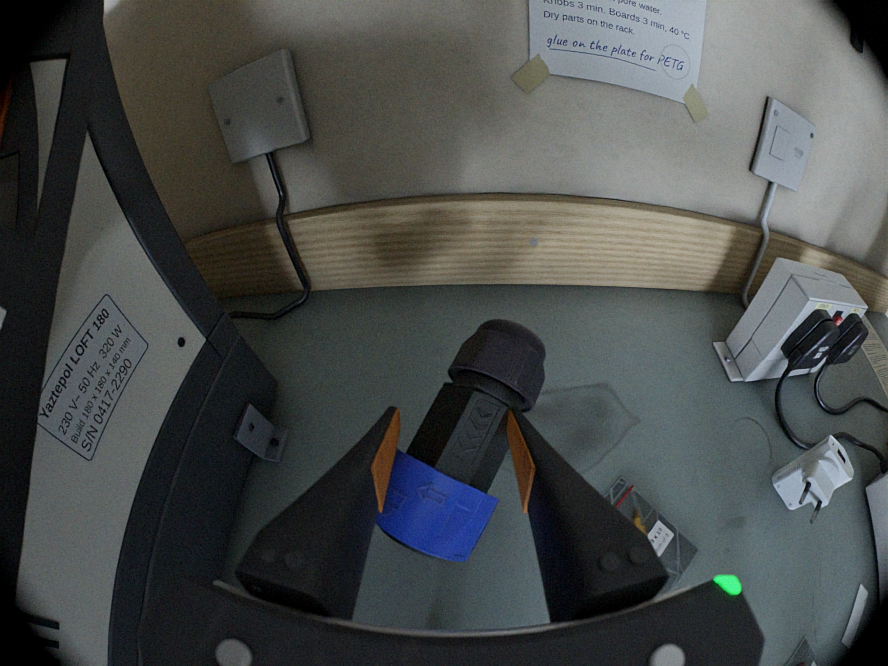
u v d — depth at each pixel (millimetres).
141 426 98
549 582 55
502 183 245
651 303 272
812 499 83
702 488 150
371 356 257
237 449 170
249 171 235
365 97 192
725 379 203
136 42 94
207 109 179
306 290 304
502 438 123
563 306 278
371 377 242
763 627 62
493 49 159
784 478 120
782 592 72
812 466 92
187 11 95
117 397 85
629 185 228
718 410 186
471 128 210
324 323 289
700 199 219
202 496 130
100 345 77
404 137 219
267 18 126
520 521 161
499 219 251
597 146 207
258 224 267
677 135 181
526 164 229
